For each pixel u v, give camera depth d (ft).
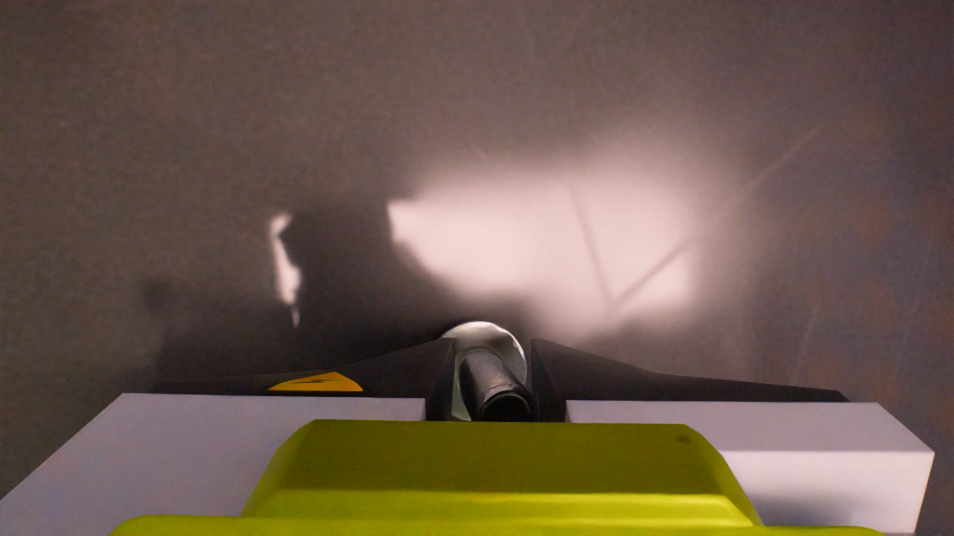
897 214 0.574
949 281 0.584
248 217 0.505
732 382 0.298
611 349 0.548
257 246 0.507
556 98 0.529
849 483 0.222
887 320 0.579
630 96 0.536
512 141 0.527
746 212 0.555
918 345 0.585
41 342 0.492
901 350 0.583
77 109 0.484
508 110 0.525
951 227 0.581
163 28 0.488
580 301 0.542
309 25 0.501
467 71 0.519
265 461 0.214
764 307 0.563
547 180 0.532
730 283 0.558
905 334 0.582
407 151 0.517
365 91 0.510
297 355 0.516
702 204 0.550
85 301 0.494
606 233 0.541
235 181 0.502
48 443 0.497
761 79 0.550
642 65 0.536
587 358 0.369
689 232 0.550
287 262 0.511
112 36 0.484
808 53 0.553
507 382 0.377
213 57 0.494
